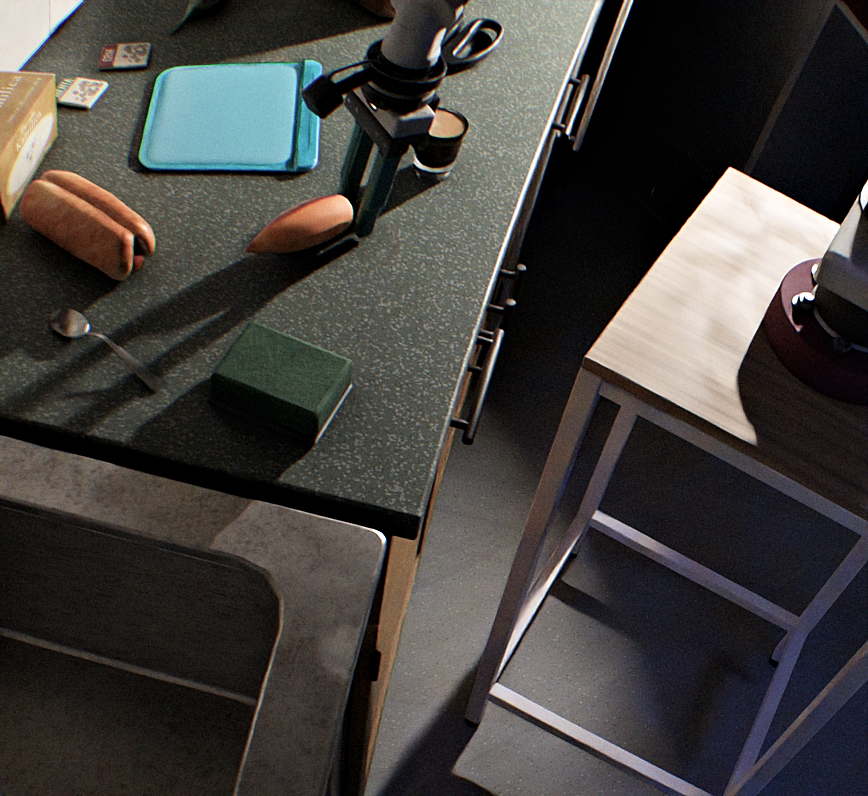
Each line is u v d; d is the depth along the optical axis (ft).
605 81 7.551
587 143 8.000
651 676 6.185
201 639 2.782
